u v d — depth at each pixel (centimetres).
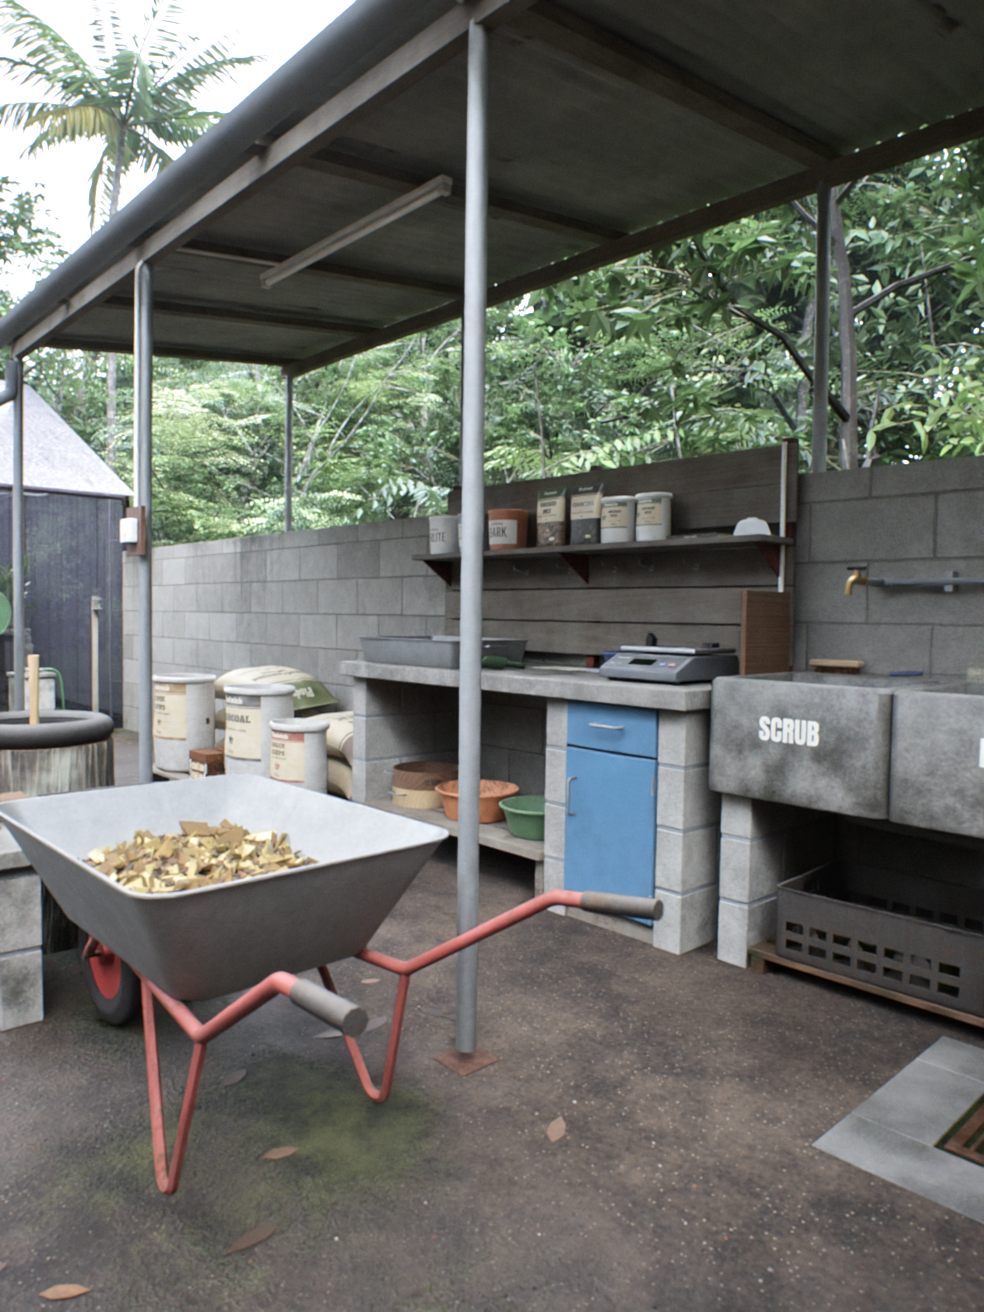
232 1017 121.2
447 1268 135.3
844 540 288.6
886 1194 153.7
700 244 622.7
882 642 280.2
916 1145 168.0
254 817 215.2
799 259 596.6
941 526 266.2
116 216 292.7
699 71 241.4
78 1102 179.4
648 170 309.1
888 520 277.9
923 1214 148.3
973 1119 176.8
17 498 448.2
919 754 214.0
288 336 504.2
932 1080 192.4
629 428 1203.5
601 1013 225.5
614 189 322.9
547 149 286.2
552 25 202.5
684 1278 133.7
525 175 303.9
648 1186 156.0
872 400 1014.8
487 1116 177.9
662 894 269.8
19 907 210.9
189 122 2572.6
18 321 386.8
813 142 283.7
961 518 261.9
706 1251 139.6
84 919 168.6
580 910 295.6
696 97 242.1
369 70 229.8
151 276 324.1
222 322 461.9
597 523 343.8
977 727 204.2
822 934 244.3
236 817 218.1
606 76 239.9
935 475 267.1
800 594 300.4
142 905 130.5
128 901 133.2
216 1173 157.6
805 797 236.1
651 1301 128.9
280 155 248.8
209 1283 130.8
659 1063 200.1
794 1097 186.0
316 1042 207.8
